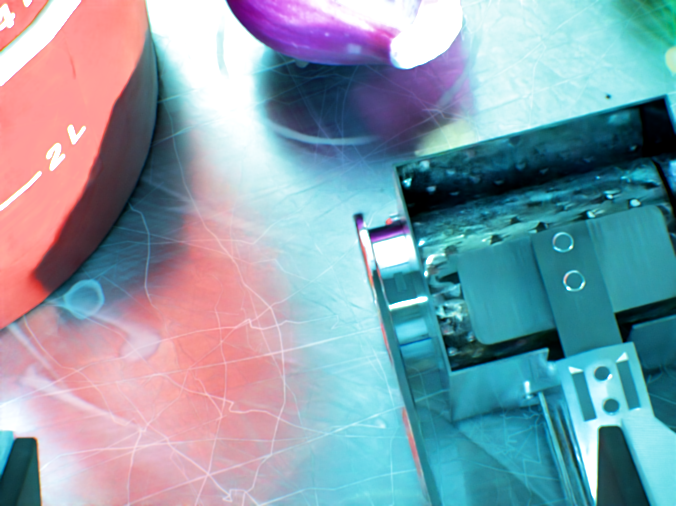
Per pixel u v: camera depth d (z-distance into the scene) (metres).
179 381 0.560
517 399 0.533
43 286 0.568
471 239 0.516
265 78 0.604
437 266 0.514
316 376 0.555
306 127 0.594
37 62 0.483
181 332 0.567
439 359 0.510
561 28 0.599
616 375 0.472
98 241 0.579
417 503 0.534
